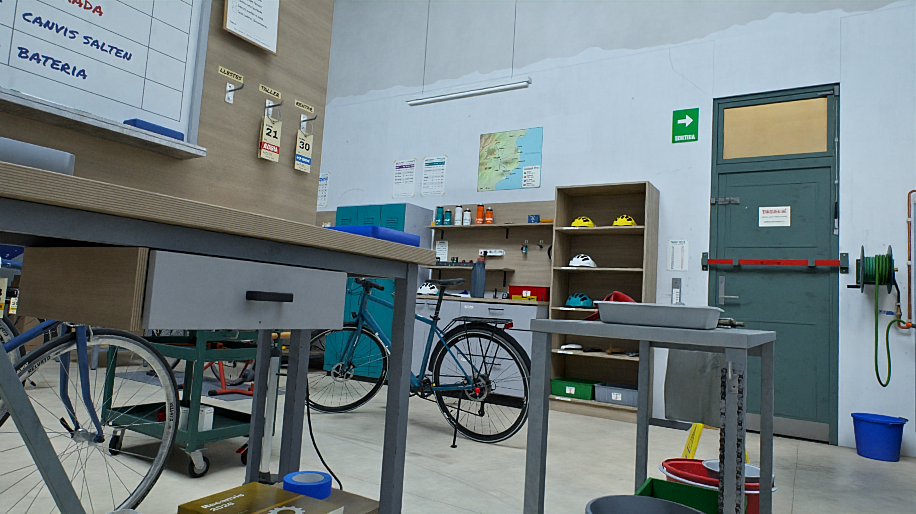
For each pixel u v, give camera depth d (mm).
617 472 2982
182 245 883
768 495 1650
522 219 5478
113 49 1165
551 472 2906
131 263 827
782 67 4457
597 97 5230
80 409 3675
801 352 4219
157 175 1252
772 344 1686
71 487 1506
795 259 4303
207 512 1190
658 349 4715
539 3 5653
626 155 5030
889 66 4095
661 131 4893
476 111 5906
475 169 5837
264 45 1460
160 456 2011
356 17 6968
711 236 4614
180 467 2610
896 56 4080
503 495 2501
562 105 5404
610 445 3593
